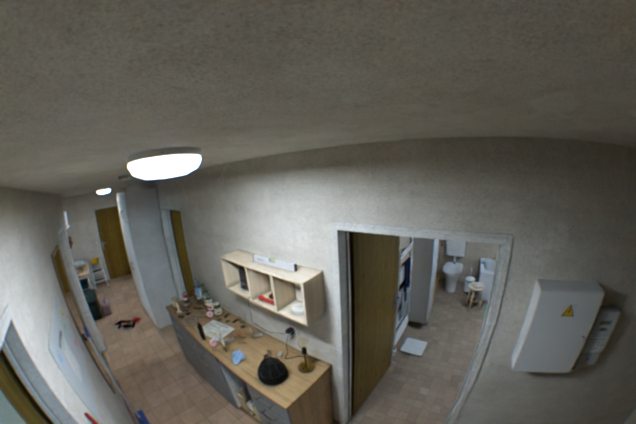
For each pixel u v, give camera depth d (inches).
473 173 35.16
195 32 5.65
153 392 72.76
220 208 81.11
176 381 83.66
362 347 68.78
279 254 66.33
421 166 40.44
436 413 64.40
